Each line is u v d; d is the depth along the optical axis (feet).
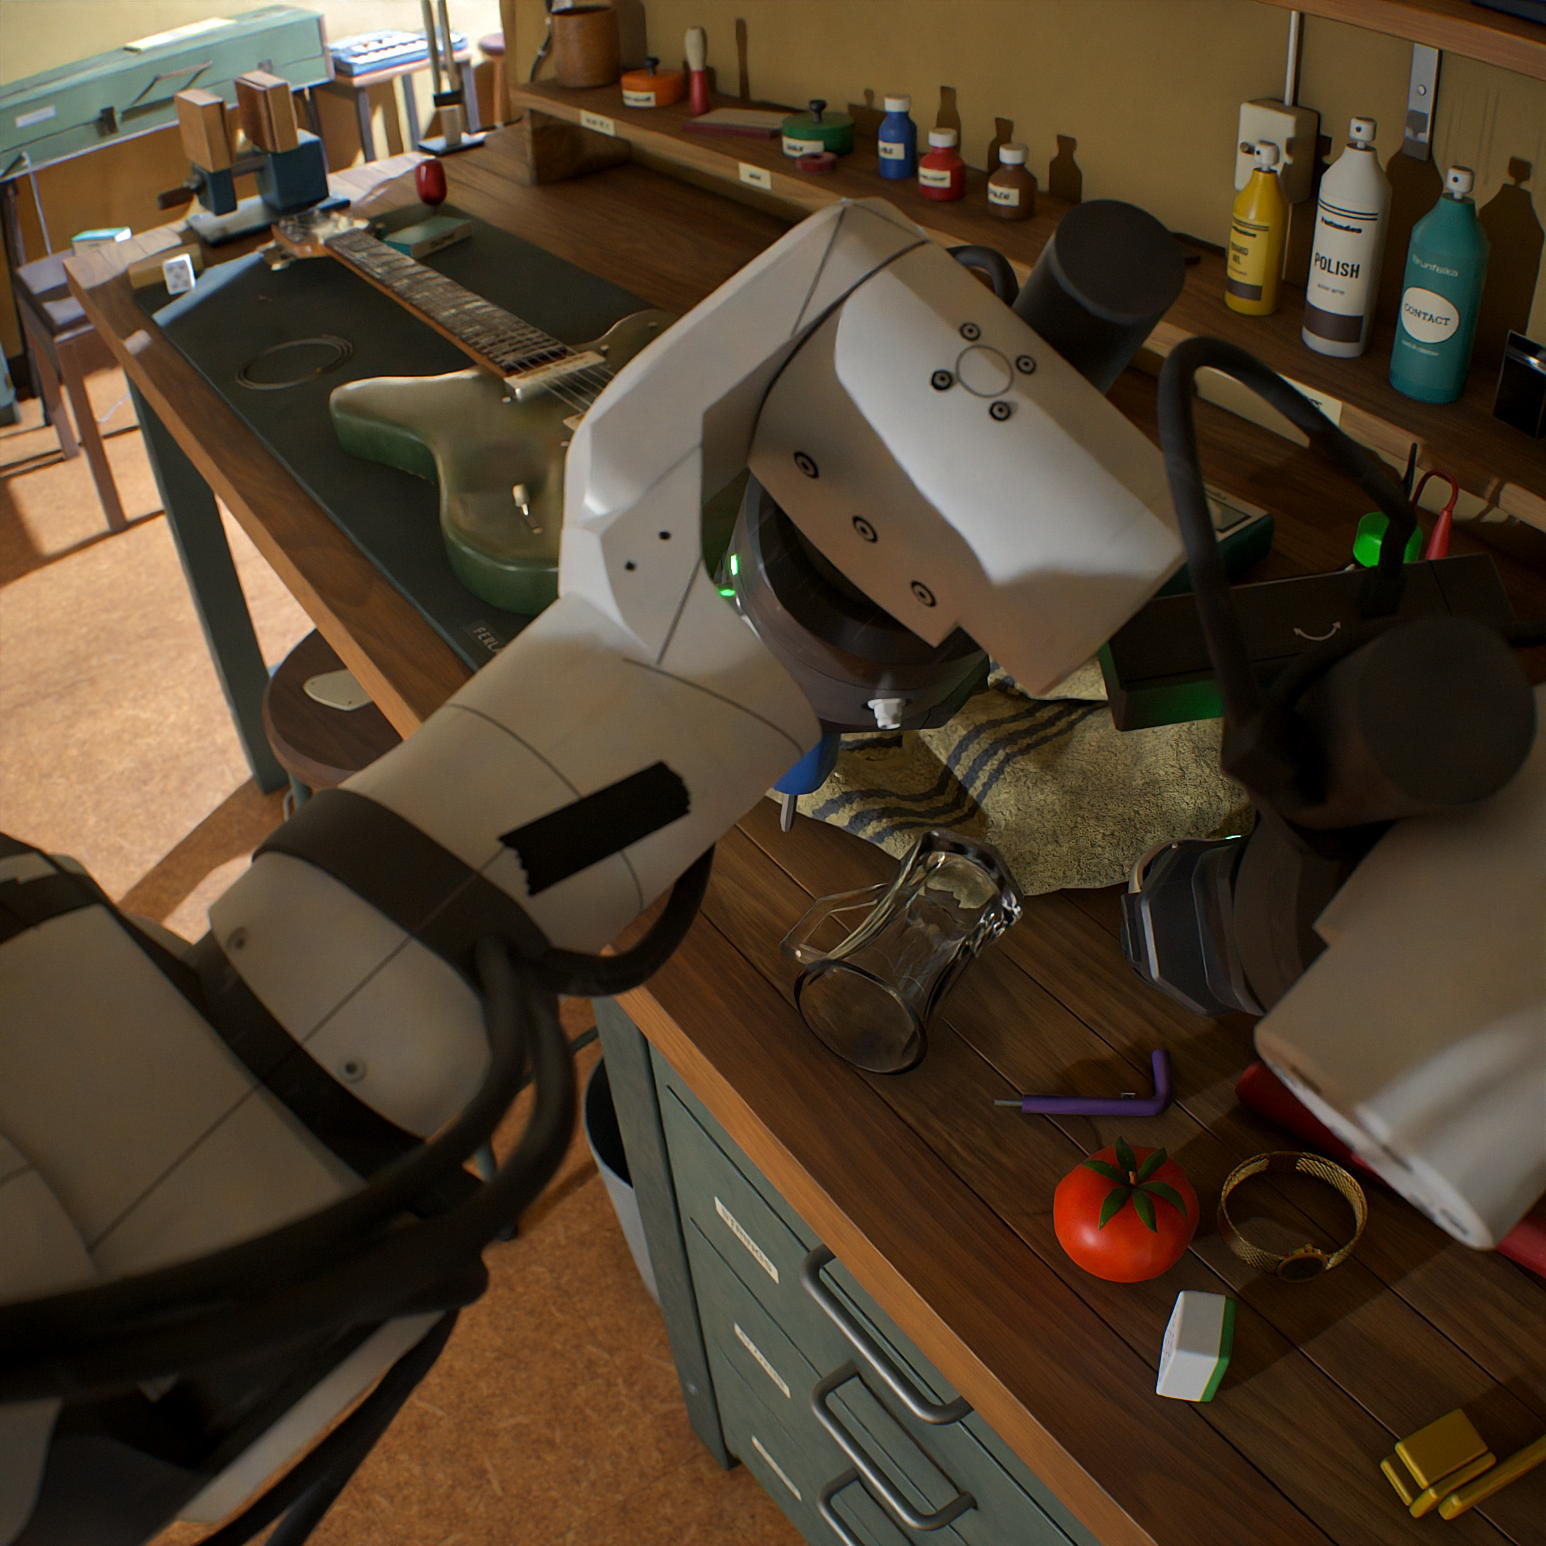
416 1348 0.929
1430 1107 0.742
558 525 3.008
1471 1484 1.435
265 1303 0.511
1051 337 1.134
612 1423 4.556
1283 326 3.100
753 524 1.281
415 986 0.919
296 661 4.454
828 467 1.094
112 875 6.783
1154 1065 2.028
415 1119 0.956
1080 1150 1.949
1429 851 0.839
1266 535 3.037
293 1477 0.848
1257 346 3.009
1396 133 2.867
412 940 0.918
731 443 1.131
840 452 1.075
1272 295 3.116
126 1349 0.479
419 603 3.067
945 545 1.063
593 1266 5.053
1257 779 0.870
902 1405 2.526
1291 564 3.090
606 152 5.642
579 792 0.957
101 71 9.799
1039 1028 2.123
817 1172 1.945
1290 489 3.352
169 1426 0.723
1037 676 1.085
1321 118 3.018
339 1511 4.280
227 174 5.248
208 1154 0.810
